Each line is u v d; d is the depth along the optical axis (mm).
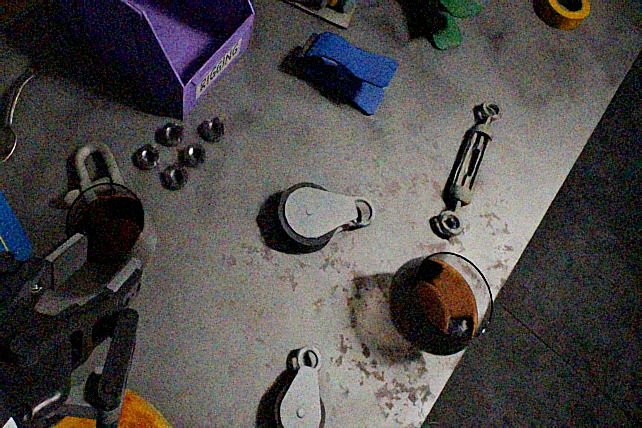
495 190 489
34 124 493
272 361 407
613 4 613
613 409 1217
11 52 531
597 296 1342
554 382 1238
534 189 491
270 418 388
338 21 570
